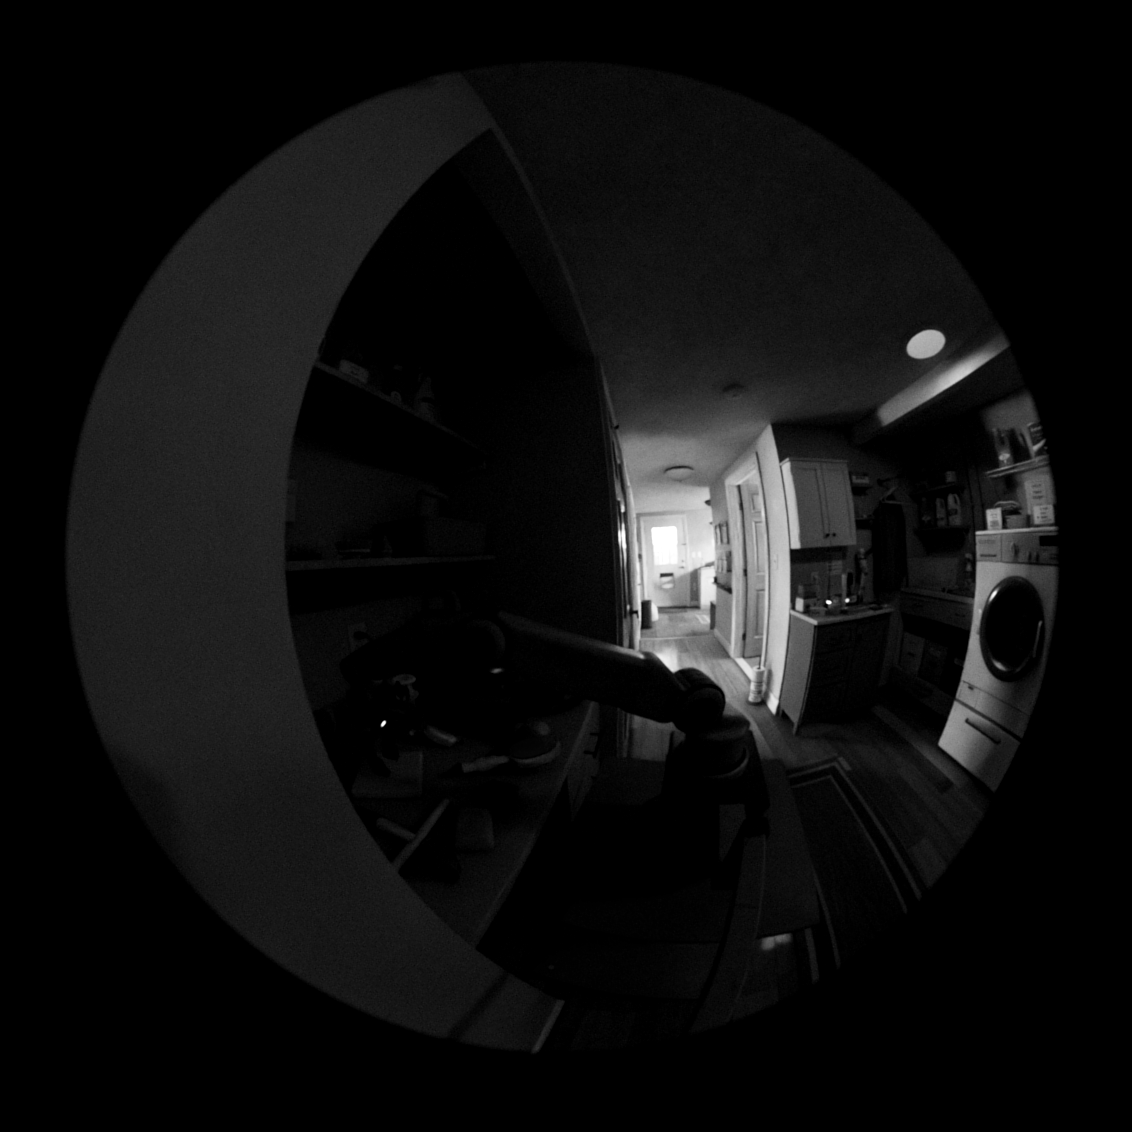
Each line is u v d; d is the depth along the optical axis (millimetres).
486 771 447
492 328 854
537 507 992
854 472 1300
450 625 333
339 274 50
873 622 1085
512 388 1016
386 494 838
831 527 1371
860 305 347
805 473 1427
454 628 332
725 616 3301
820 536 1408
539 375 983
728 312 697
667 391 1372
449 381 1109
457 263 509
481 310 745
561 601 973
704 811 251
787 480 1534
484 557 962
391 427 658
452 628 332
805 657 1325
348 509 688
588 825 418
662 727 1827
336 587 639
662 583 6227
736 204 230
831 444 1439
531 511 999
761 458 1887
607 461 957
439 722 659
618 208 343
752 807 225
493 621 326
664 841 271
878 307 292
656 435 2022
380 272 448
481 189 220
